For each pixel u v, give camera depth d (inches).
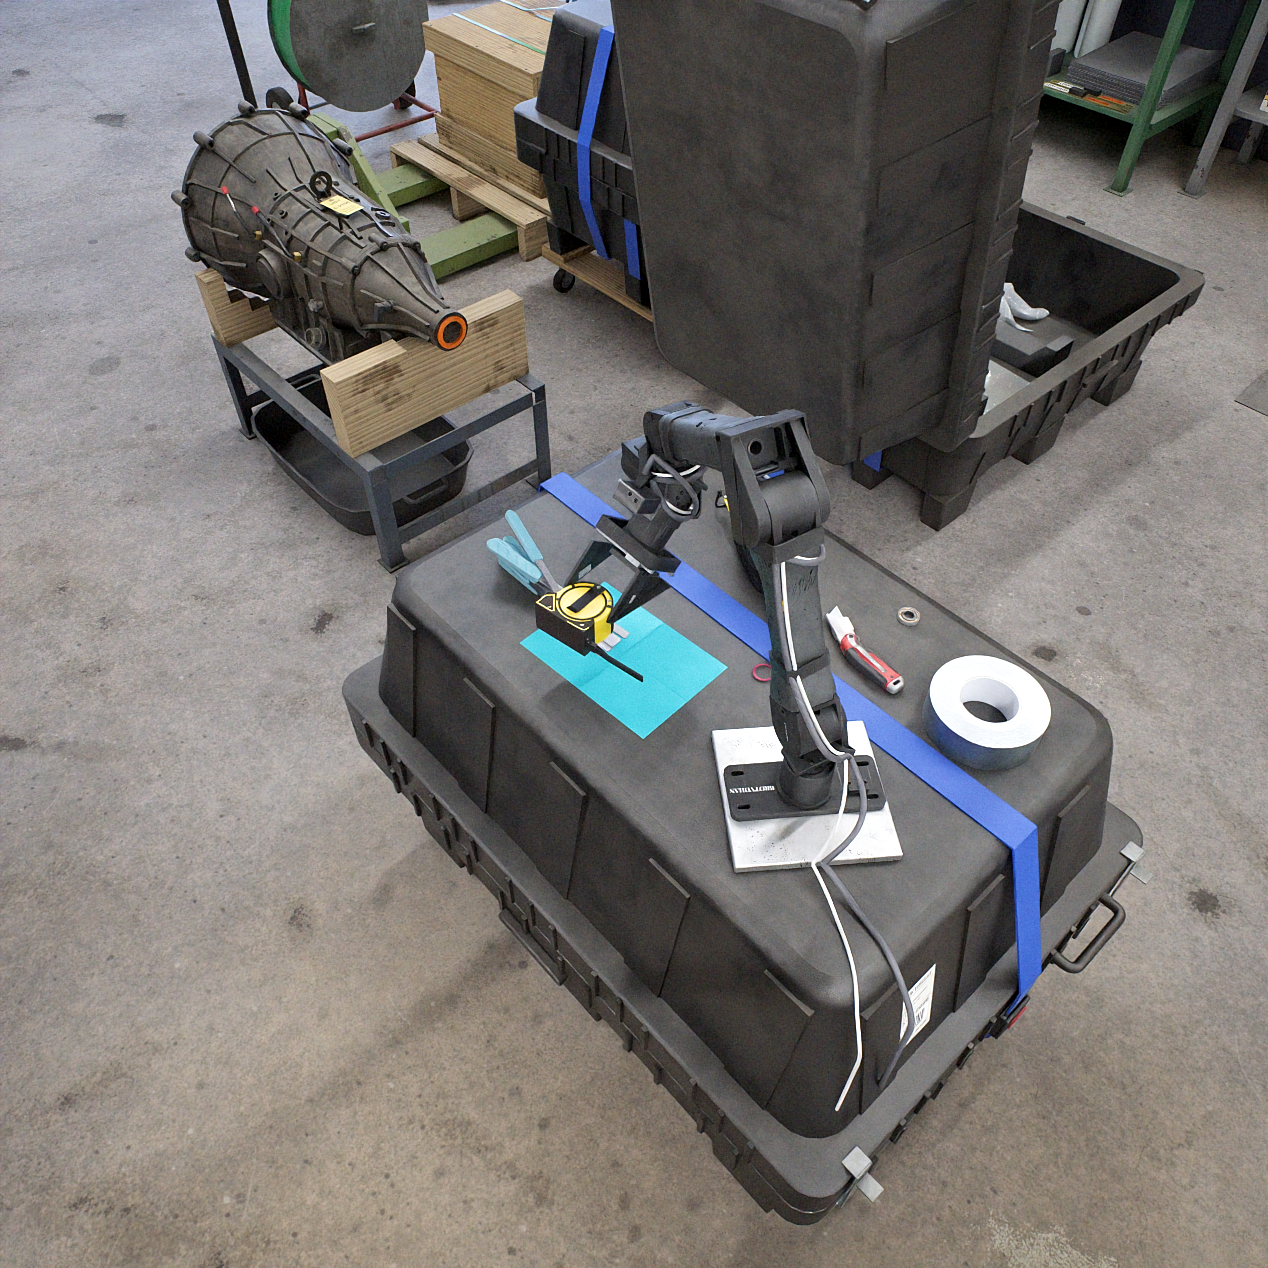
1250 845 79.51
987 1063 68.43
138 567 98.91
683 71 69.35
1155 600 96.87
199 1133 65.23
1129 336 101.78
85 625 93.90
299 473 101.32
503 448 111.38
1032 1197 63.11
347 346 93.37
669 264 84.65
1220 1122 66.06
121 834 79.52
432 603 58.78
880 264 69.49
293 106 97.08
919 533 102.82
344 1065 68.08
